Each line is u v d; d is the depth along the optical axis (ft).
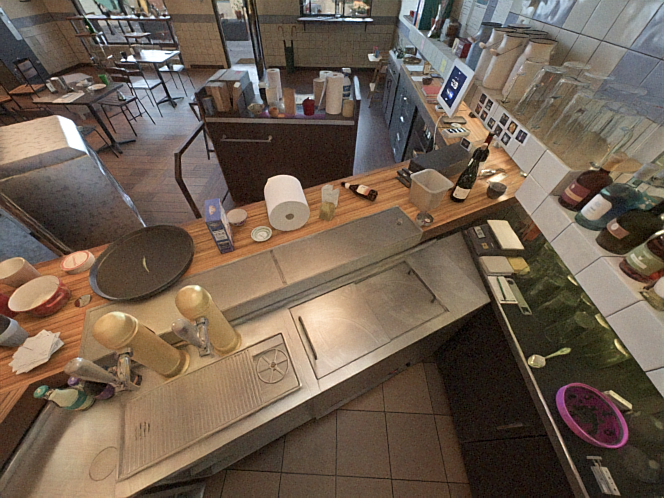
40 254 5.076
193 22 18.695
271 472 4.485
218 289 3.248
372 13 17.886
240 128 7.241
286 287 3.310
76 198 6.545
